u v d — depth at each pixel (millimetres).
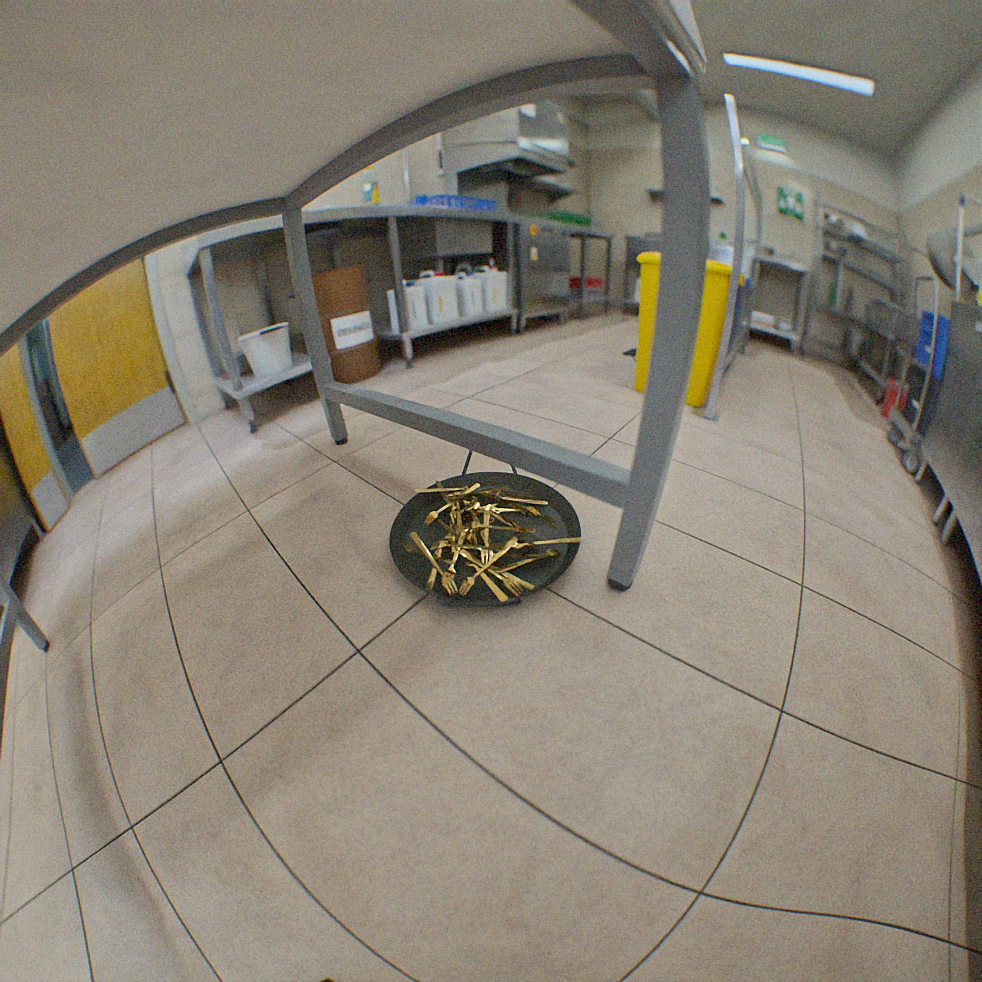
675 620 555
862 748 280
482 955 176
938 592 438
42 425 743
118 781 235
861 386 1947
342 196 1598
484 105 283
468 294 1986
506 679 496
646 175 2777
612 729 422
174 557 716
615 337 2383
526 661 519
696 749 379
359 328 1589
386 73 191
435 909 234
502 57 182
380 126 366
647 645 523
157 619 554
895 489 809
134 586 625
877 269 1615
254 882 209
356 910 217
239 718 420
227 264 1317
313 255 1683
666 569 648
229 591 633
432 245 1713
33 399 616
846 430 1186
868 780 226
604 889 247
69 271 208
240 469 1062
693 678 466
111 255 323
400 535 739
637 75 161
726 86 1101
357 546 739
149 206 258
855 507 751
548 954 174
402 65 178
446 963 162
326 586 649
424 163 1843
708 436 1091
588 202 3408
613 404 1310
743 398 1409
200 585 642
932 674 294
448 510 816
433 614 596
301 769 373
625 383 1516
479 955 176
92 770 211
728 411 1274
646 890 235
